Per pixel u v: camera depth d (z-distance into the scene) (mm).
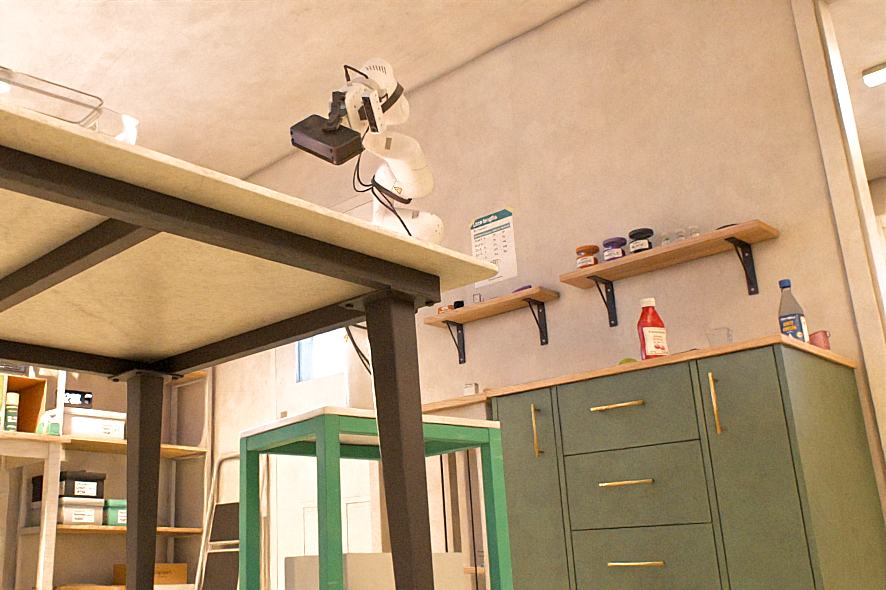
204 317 1728
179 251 1381
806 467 2252
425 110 4187
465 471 3637
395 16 3703
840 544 2279
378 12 3675
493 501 1965
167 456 5009
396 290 1437
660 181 3241
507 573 1928
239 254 1398
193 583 4814
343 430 1817
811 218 2835
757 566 2270
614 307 3277
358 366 2065
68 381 4834
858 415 2583
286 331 1738
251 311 1694
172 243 1348
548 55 3719
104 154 1065
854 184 2760
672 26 3321
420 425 1438
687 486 2438
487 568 2892
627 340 3221
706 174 3118
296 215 1253
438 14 3695
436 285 1503
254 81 4166
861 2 3666
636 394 2595
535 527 2757
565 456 2743
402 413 1417
